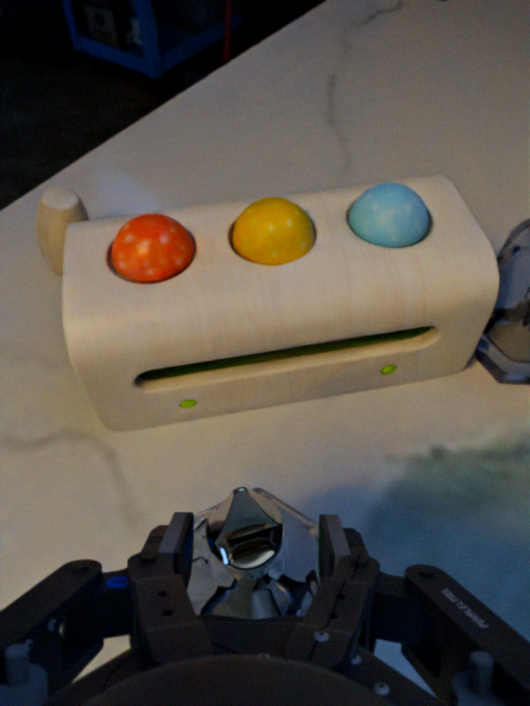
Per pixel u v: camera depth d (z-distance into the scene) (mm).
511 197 511
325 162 548
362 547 193
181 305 310
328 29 723
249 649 130
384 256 325
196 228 343
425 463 355
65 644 161
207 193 522
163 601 138
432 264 324
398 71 654
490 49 684
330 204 354
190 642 118
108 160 557
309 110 605
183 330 311
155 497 344
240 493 168
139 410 355
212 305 311
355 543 196
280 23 1968
